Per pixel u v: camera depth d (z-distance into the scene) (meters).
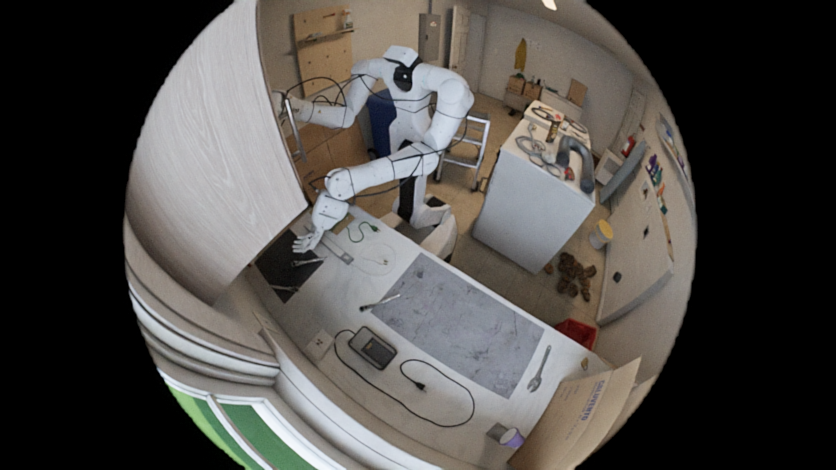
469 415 0.554
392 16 1.568
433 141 0.737
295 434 0.243
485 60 3.675
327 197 0.648
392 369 0.663
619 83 1.856
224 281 0.320
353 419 0.335
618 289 1.361
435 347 0.710
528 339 0.706
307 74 1.378
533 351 0.675
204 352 0.173
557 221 1.326
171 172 0.150
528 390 0.585
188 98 0.120
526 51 2.933
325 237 0.951
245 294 0.630
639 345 0.702
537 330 0.723
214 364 0.194
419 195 1.263
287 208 0.403
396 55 0.615
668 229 0.752
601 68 1.981
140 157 0.067
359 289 0.834
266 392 0.305
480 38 3.213
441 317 0.774
